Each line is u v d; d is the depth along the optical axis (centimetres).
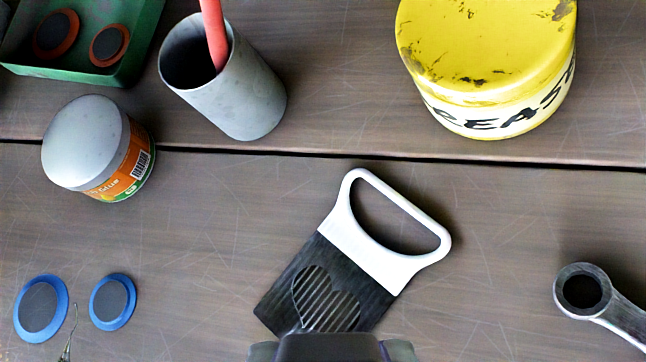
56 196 47.5
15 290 46.2
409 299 36.0
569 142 35.5
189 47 40.0
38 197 48.1
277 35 44.9
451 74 32.4
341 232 38.2
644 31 36.0
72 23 51.8
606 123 35.1
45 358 43.4
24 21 53.1
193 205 43.0
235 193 42.1
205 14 31.9
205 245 41.7
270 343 24.2
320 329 37.0
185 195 43.5
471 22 32.9
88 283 44.1
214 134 44.2
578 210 34.3
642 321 30.9
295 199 40.4
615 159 34.4
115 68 49.2
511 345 33.4
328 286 37.6
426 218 36.4
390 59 41.1
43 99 51.2
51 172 42.4
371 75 41.3
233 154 43.2
